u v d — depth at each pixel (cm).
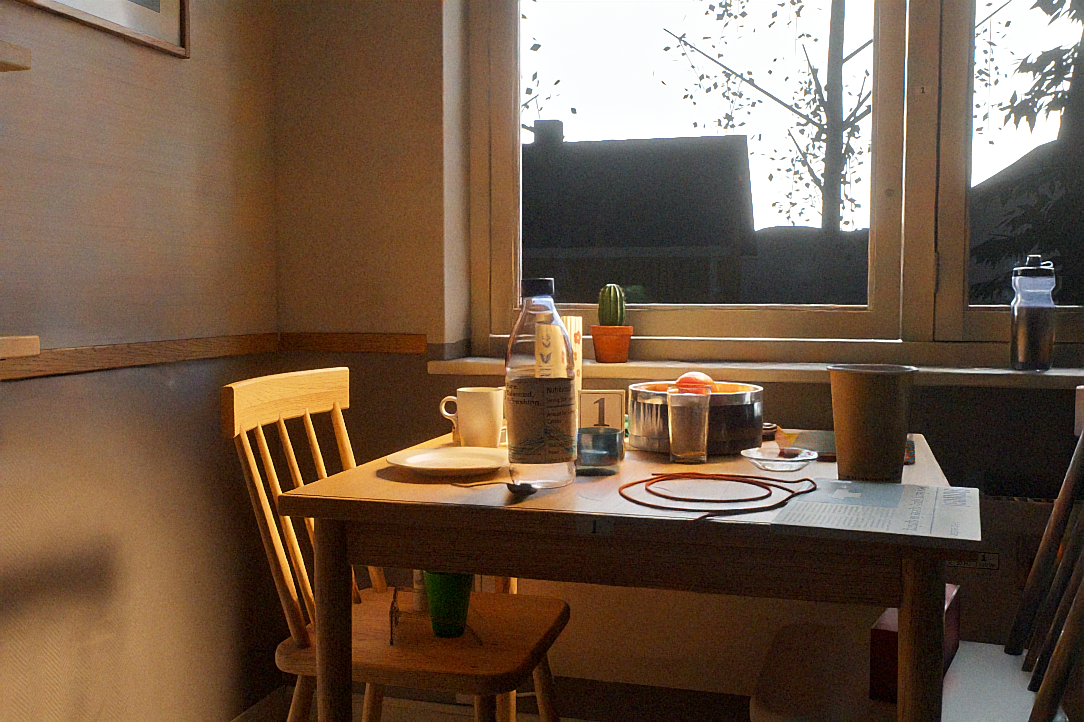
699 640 201.6
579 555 122.4
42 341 165.5
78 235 172.8
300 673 154.0
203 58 205.3
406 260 224.2
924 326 210.5
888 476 133.9
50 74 166.1
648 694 215.1
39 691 166.2
